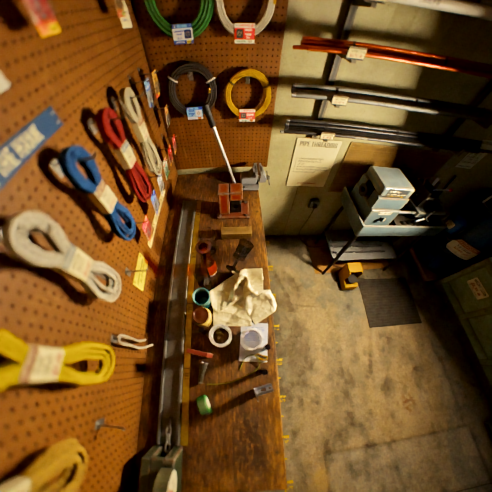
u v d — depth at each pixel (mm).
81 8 388
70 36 370
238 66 838
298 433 1292
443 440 1201
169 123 1001
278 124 1137
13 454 248
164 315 912
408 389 1409
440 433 1226
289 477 1144
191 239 1117
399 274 1985
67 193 416
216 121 1092
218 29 706
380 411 1340
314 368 1541
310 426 1314
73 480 282
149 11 611
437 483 1069
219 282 1004
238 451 633
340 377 1493
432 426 1256
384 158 1313
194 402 723
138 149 783
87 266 399
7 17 242
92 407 447
